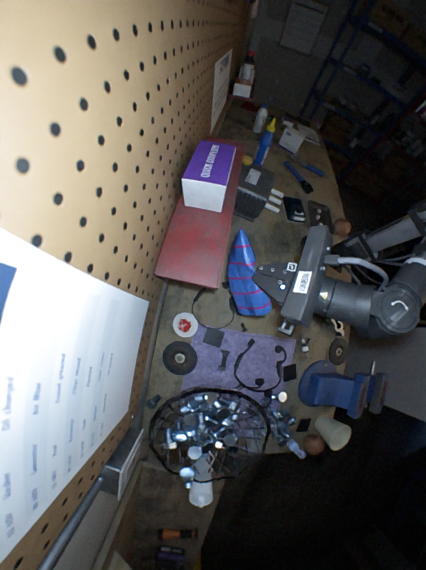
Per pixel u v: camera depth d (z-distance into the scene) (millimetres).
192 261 268
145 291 237
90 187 82
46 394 61
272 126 443
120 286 158
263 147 514
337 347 454
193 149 285
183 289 476
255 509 819
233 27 194
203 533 248
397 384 517
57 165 53
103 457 120
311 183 633
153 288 274
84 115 53
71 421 80
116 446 158
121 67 54
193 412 282
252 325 464
